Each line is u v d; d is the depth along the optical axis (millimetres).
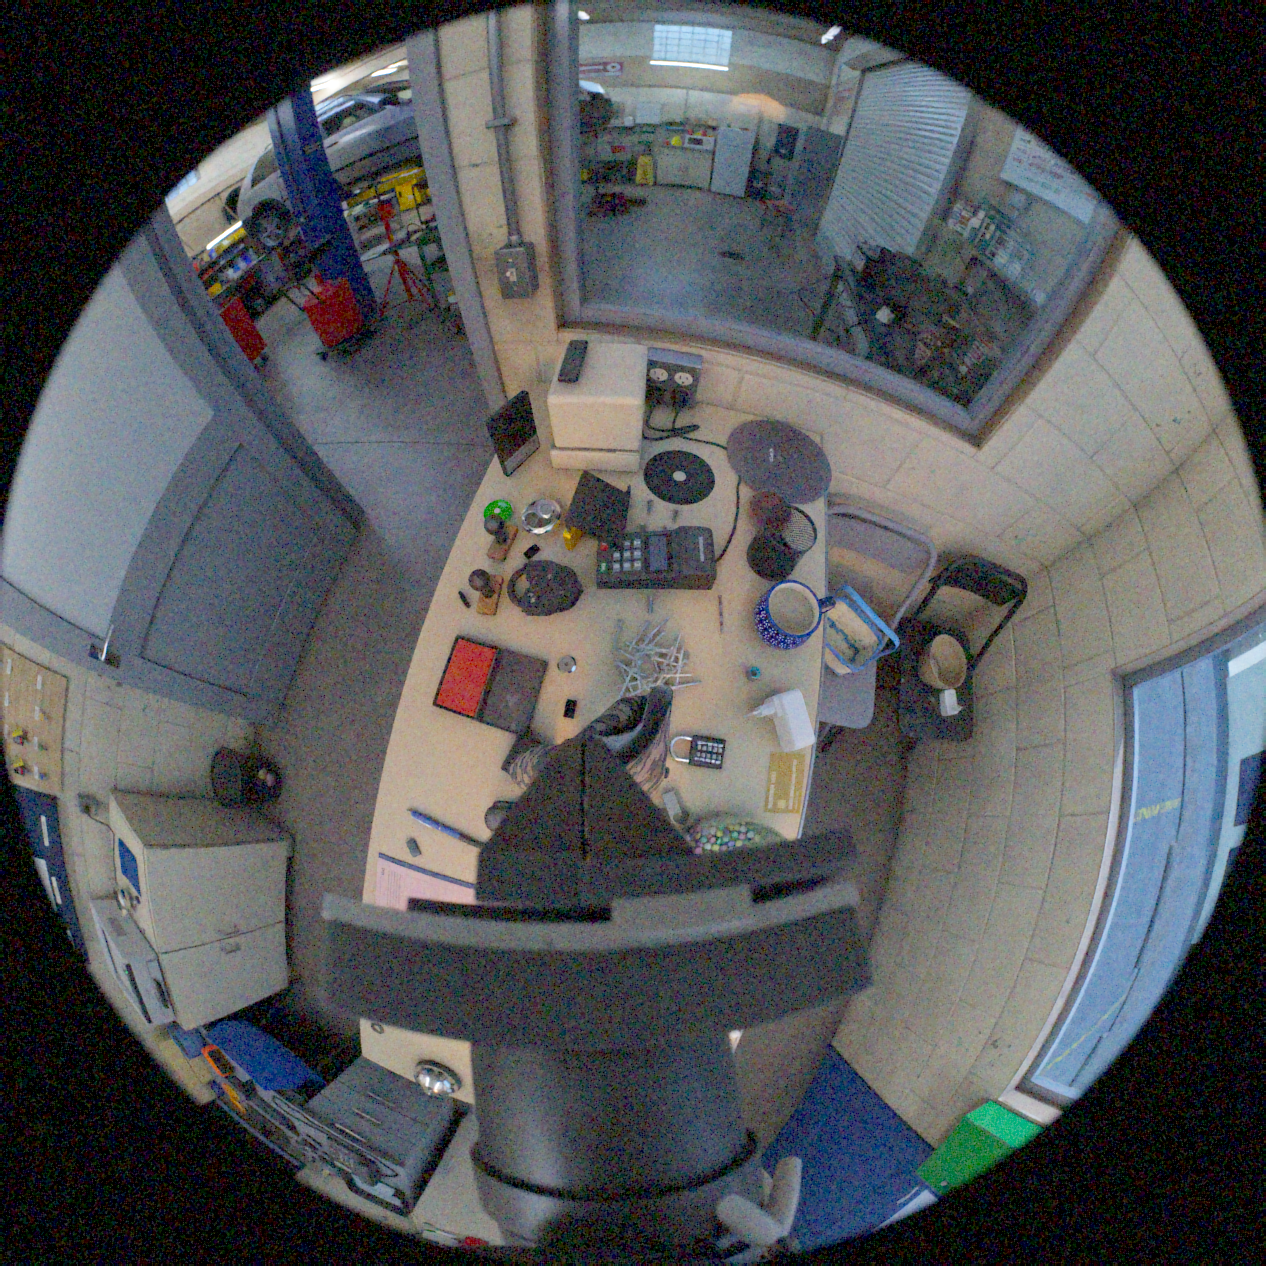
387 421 1911
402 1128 456
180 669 812
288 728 1384
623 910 56
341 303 1784
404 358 2115
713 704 570
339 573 1612
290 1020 868
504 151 259
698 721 562
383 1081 682
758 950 54
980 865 827
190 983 355
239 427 803
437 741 540
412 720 548
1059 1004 256
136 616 577
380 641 1522
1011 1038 311
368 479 1778
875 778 1411
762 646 597
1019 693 886
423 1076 318
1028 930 514
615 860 62
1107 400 293
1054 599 774
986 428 574
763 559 638
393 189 3513
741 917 55
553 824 79
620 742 208
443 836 499
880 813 1367
